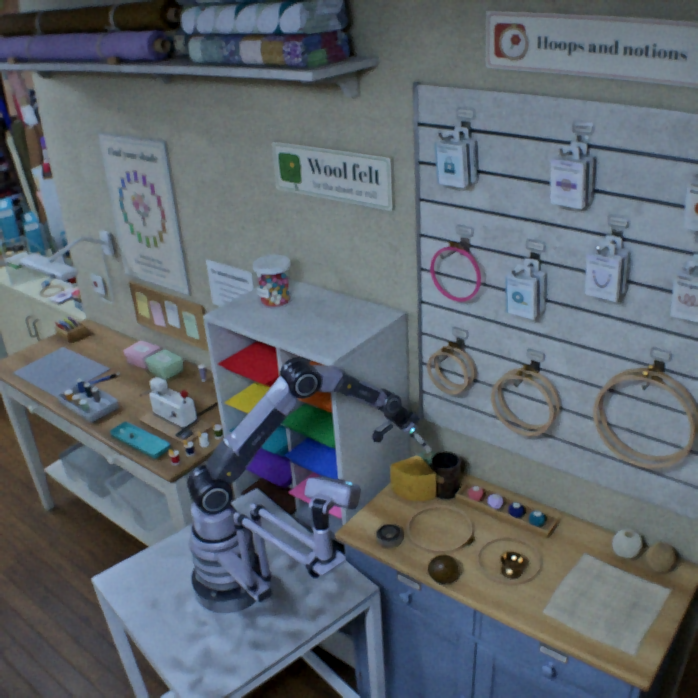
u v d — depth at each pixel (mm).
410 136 1880
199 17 1822
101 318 3335
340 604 1890
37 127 4507
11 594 2936
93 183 2913
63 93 2792
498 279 1875
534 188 1704
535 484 2107
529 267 1780
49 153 3042
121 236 2924
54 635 2743
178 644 1791
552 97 1581
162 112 2458
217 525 1789
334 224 2177
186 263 2730
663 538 1898
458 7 1644
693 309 1501
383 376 2124
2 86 4523
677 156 1463
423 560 1942
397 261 2085
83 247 3175
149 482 2499
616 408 1810
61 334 3225
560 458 1987
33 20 2395
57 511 3404
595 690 1684
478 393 2076
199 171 2463
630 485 1877
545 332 1852
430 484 2119
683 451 1693
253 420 1767
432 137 1819
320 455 2222
